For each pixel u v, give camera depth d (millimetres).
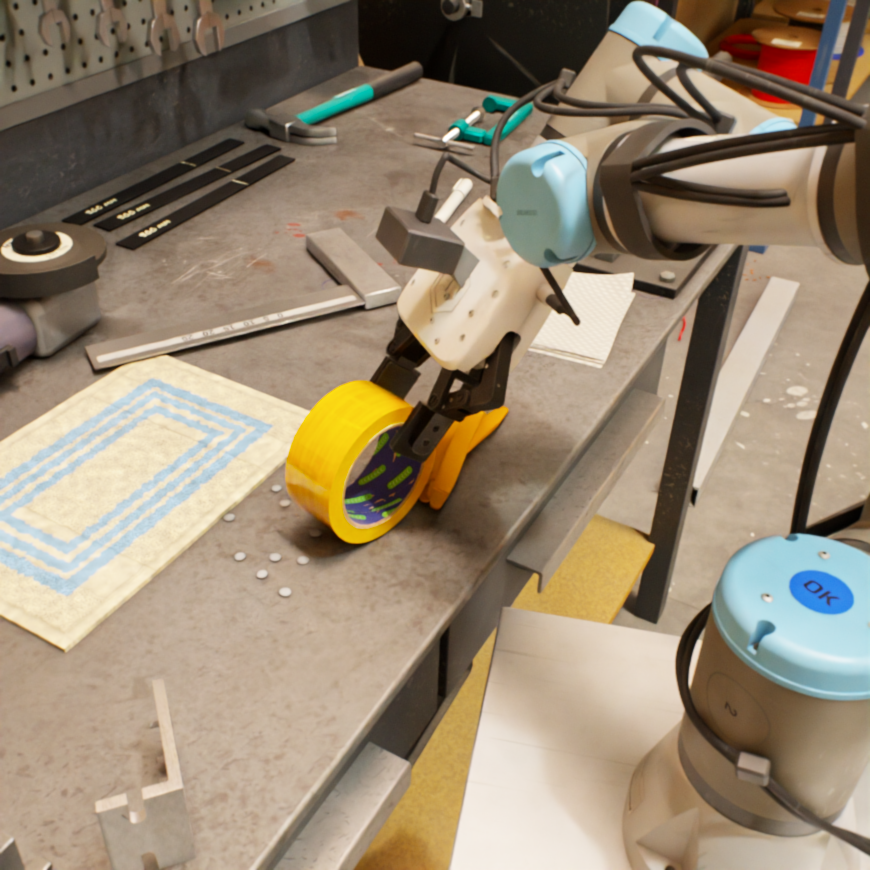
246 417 832
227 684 617
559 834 597
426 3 1596
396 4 1623
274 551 711
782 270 2927
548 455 806
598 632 724
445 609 670
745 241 457
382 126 1393
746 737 483
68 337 914
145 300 993
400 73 1506
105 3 1058
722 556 1960
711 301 1436
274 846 535
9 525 722
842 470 2183
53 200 1164
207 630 652
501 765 634
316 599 675
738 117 566
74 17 1143
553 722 661
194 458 787
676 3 2485
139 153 1258
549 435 828
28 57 1078
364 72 1581
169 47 1245
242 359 911
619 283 1015
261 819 545
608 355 929
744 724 480
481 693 1459
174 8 1233
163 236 1107
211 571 694
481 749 643
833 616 460
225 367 900
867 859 591
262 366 903
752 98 3570
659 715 667
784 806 487
